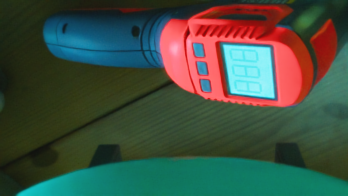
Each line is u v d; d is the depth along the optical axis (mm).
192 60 182
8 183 352
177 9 209
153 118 310
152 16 211
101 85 297
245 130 311
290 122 304
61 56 250
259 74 171
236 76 177
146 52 212
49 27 241
